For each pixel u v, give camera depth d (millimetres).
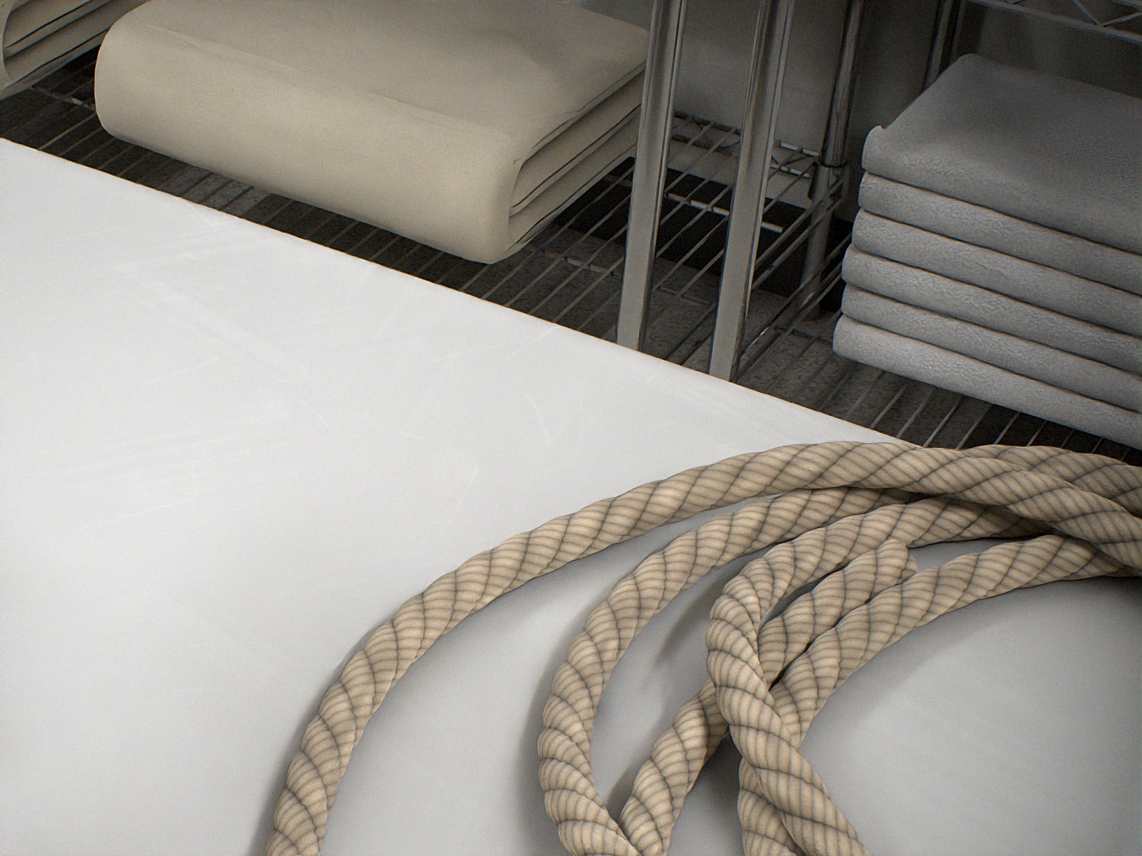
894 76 2166
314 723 430
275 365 539
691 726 430
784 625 454
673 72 1768
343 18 2159
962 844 421
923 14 2121
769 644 449
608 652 448
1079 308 1804
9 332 548
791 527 485
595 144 2113
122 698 447
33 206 594
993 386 1885
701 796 429
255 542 486
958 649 464
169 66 2119
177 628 464
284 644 461
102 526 490
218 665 455
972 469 477
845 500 488
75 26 2330
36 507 494
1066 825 425
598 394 532
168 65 2120
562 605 472
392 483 504
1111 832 424
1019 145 1833
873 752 439
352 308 559
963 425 2167
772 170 2282
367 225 2434
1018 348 1858
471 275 2360
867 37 2135
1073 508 471
